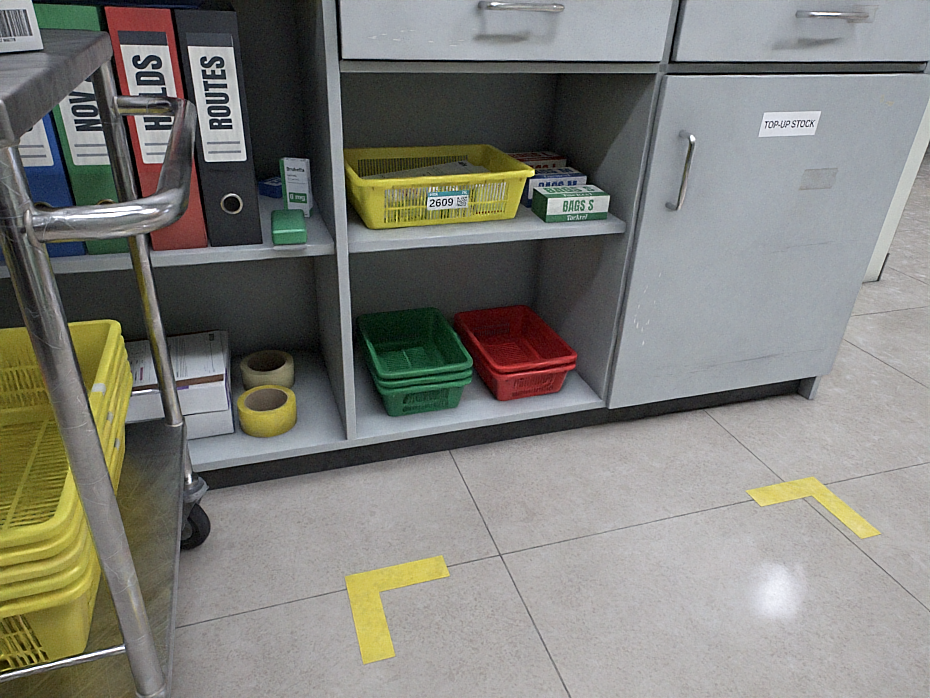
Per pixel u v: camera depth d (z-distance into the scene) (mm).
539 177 1237
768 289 1336
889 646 983
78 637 622
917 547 1162
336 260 1051
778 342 1417
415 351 1430
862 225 1333
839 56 1138
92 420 476
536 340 1477
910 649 980
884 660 962
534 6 908
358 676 904
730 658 953
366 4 877
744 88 1105
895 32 1150
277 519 1156
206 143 940
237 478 1218
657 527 1176
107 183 925
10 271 410
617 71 1042
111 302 1322
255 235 1021
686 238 1213
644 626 993
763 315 1366
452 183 1105
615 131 1197
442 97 1334
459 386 1276
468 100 1353
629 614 1011
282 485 1233
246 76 1209
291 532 1131
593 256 1325
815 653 967
